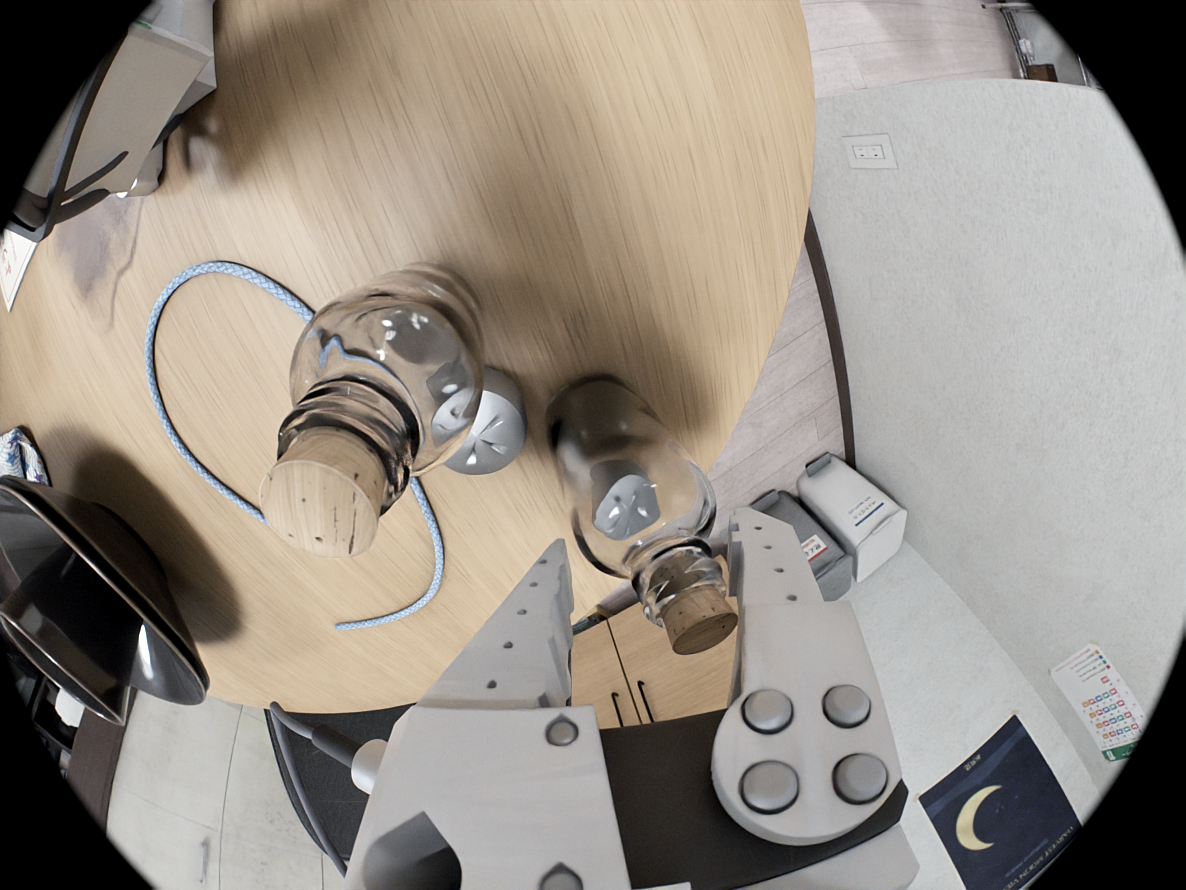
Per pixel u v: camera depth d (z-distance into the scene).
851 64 0.575
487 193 0.105
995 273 0.380
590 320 0.135
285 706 0.235
